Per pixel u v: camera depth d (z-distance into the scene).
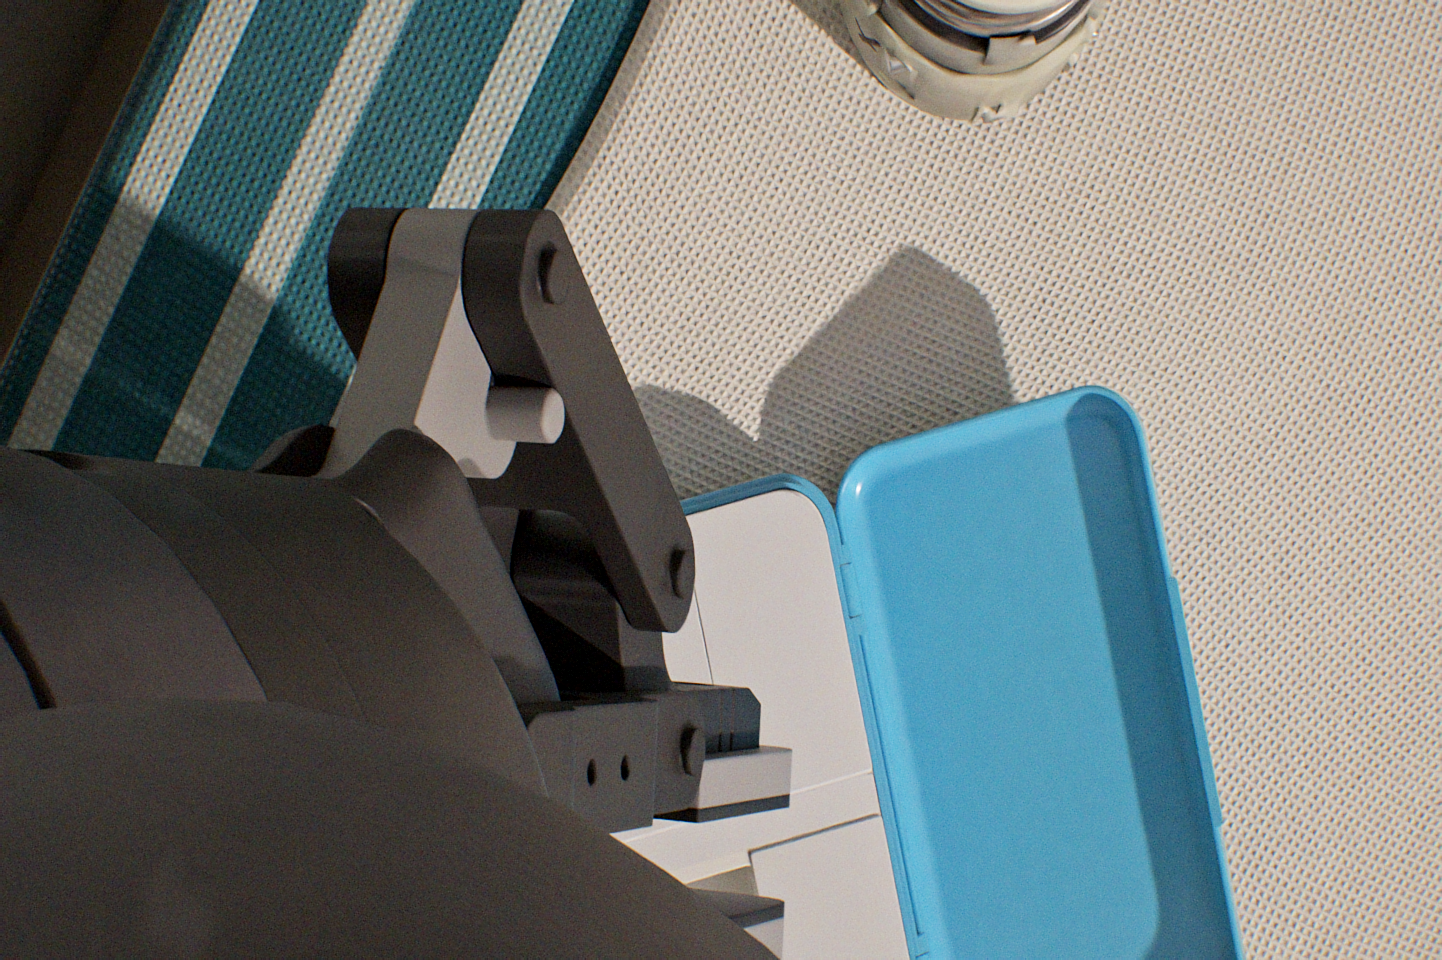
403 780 0.085
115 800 0.077
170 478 0.221
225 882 0.074
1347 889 0.418
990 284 0.417
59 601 0.182
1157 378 0.417
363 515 0.244
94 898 0.071
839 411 0.415
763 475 0.415
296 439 0.268
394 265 0.283
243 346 0.412
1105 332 0.417
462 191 0.414
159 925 0.071
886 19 0.390
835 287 0.415
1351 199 0.420
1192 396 0.418
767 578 0.399
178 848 0.075
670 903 0.089
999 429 0.405
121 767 0.078
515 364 0.286
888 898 0.399
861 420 0.415
